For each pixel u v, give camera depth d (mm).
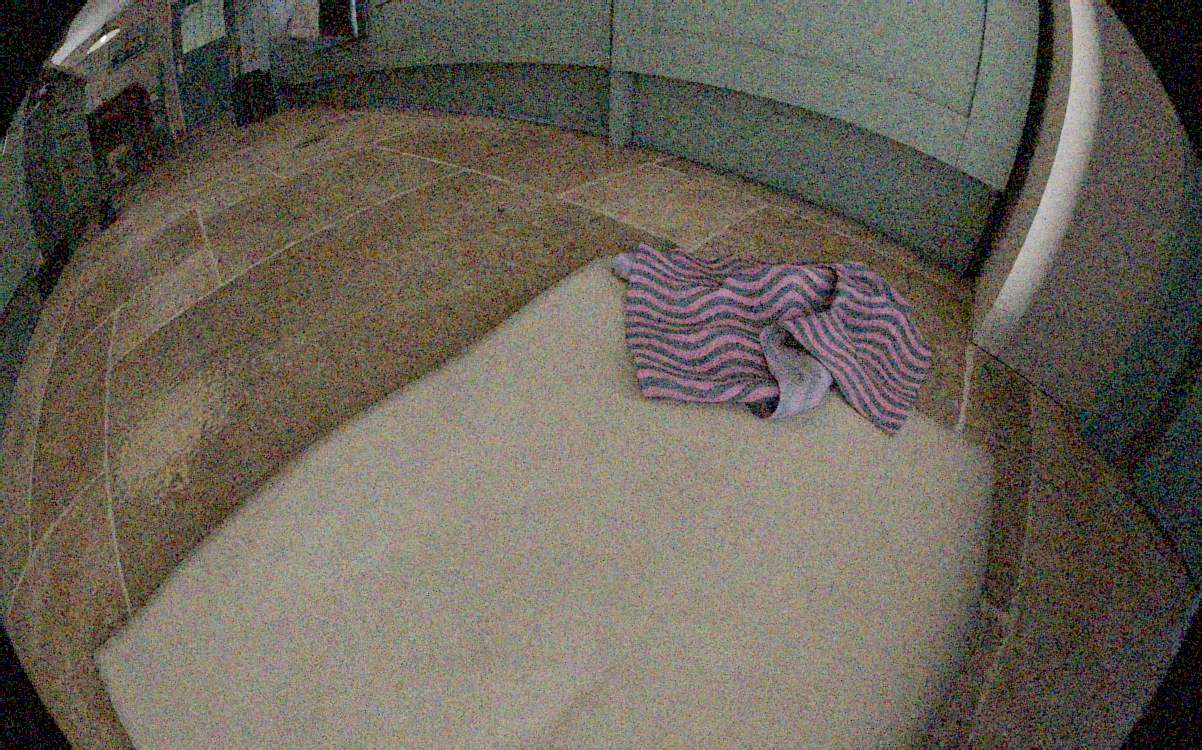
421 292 407
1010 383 335
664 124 683
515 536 236
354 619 194
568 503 251
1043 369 319
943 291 448
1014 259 304
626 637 197
